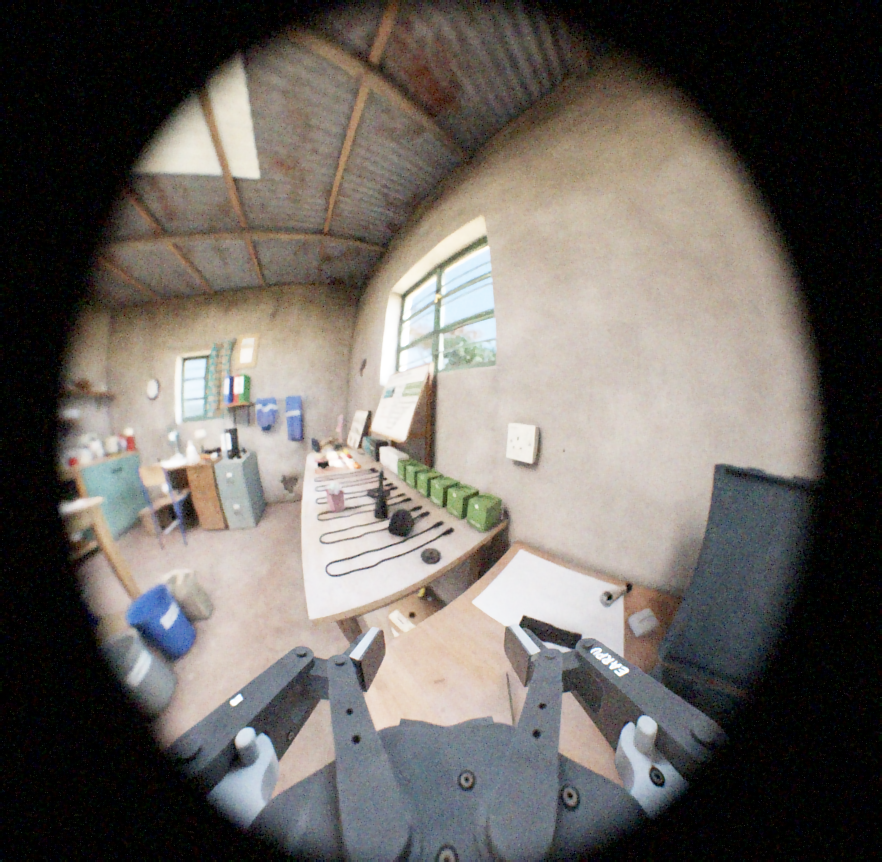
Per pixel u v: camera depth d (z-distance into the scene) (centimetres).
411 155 33.4
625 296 17.2
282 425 169.9
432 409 81.1
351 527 42.2
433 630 22.8
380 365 128.5
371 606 22.4
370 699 8.1
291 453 183.4
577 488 35.8
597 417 30.9
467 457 66.8
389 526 43.2
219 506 66.6
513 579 34.5
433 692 10.9
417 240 85.7
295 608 58.4
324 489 59.7
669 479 13.2
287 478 180.7
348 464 94.5
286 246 70.5
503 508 50.9
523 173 21.6
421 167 44.1
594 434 31.8
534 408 45.7
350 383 219.5
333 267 143.2
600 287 22.3
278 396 160.1
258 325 112.8
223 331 70.7
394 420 82.2
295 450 187.8
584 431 34.2
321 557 28.6
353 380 204.1
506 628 6.9
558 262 29.5
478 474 63.0
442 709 8.2
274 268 87.0
